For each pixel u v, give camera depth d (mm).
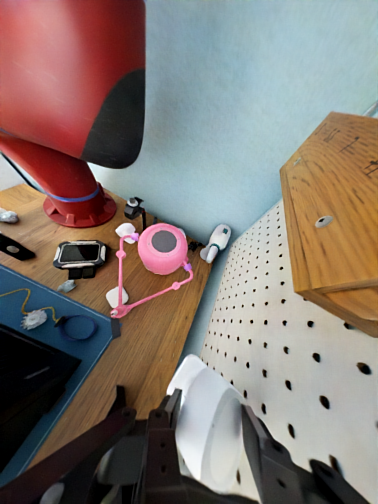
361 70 171
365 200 62
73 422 229
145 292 376
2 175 684
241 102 232
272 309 152
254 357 142
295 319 123
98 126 158
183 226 558
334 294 63
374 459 59
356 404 71
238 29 182
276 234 225
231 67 208
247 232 358
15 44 116
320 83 189
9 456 183
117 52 125
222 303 276
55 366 211
